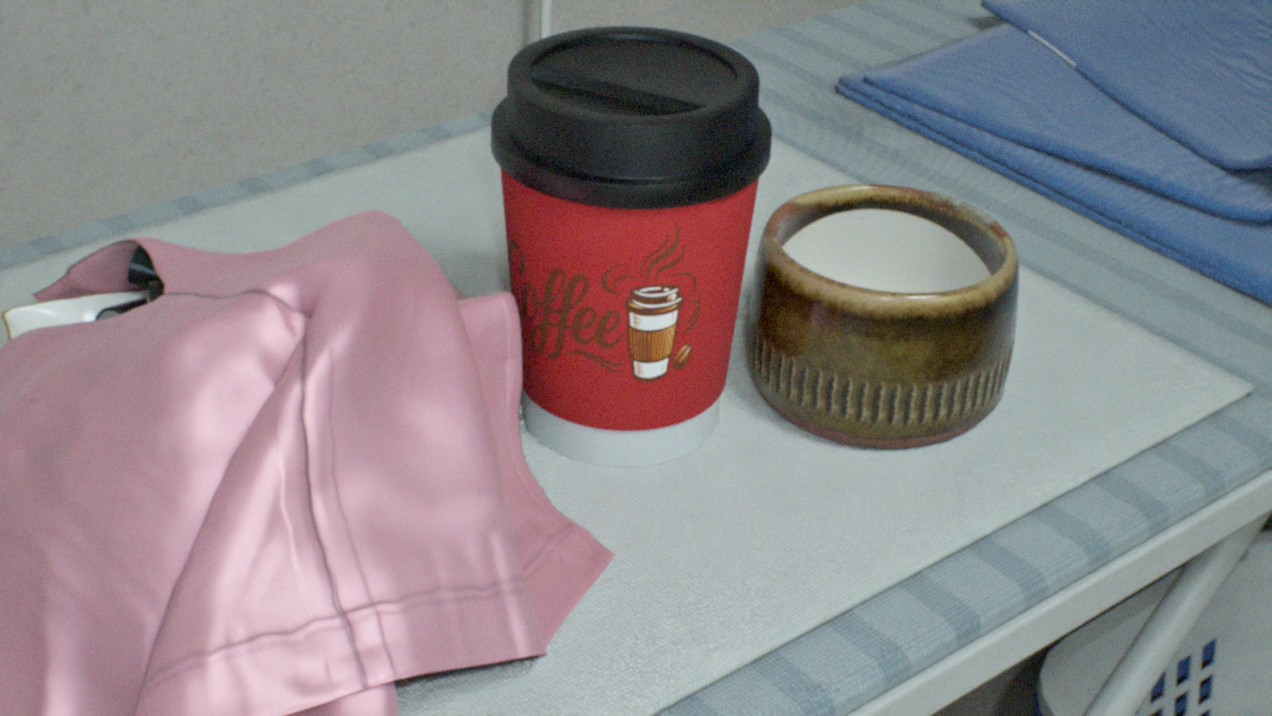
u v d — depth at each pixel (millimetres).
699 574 547
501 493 506
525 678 505
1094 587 580
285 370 497
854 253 659
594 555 551
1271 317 697
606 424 584
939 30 936
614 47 580
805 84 871
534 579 539
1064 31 898
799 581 545
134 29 768
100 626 471
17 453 503
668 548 558
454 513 494
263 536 462
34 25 739
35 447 501
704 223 548
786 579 546
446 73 883
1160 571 606
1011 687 1549
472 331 562
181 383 485
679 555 555
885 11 956
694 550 557
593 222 541
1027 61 873
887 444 601
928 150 813
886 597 546
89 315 598
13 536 486
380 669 458
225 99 811
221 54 799
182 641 450
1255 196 758
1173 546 604
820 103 852
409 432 498
